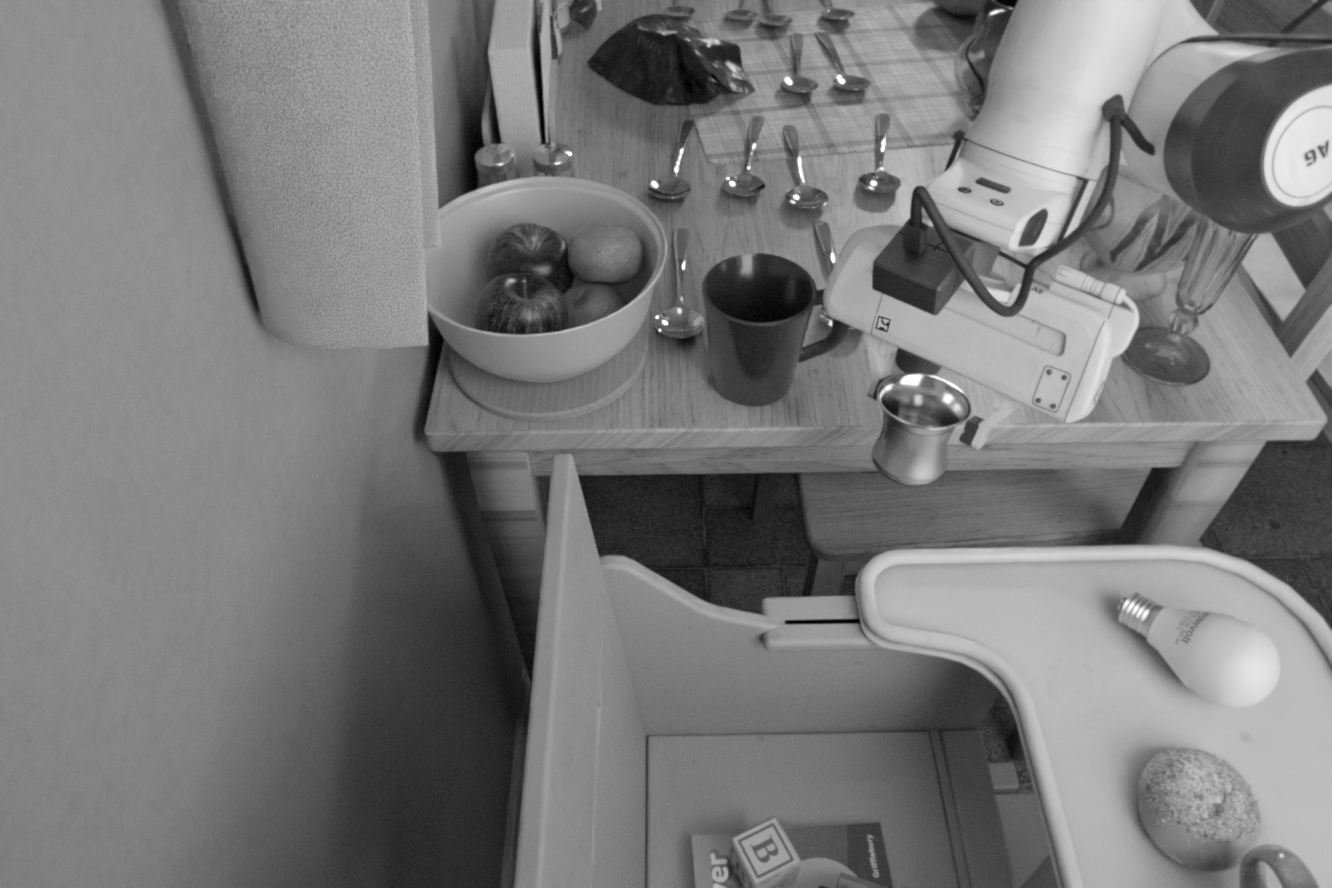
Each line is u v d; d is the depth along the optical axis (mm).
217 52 394
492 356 735
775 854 696
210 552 448
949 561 716
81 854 341
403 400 786
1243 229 538
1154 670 661
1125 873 570
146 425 393
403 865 759
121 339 375
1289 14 905
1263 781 606
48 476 328
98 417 359
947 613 695
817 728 818
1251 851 525
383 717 716
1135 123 577
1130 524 991
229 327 471
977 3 1241
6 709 303
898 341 675
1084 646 674
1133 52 548
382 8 402
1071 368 610
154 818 392
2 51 304
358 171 435
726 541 1633
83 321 350
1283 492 1685
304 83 404
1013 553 715
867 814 773
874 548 1065
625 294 842
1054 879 626
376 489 710
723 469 885
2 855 299
